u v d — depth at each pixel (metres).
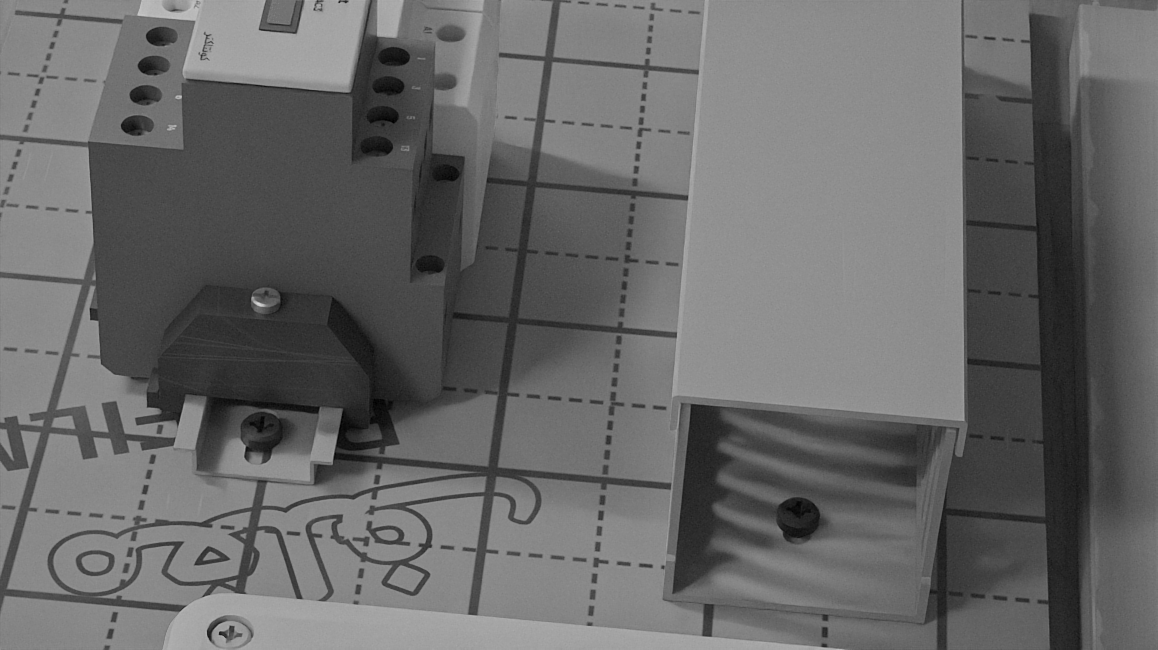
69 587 0.734
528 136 0.854
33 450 0.764
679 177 0.845
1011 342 0.807
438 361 0.769
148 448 0.767
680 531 0.752
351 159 0.732
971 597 0.745
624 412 0.783
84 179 0.834
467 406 0.782
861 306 0.722
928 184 0.753
